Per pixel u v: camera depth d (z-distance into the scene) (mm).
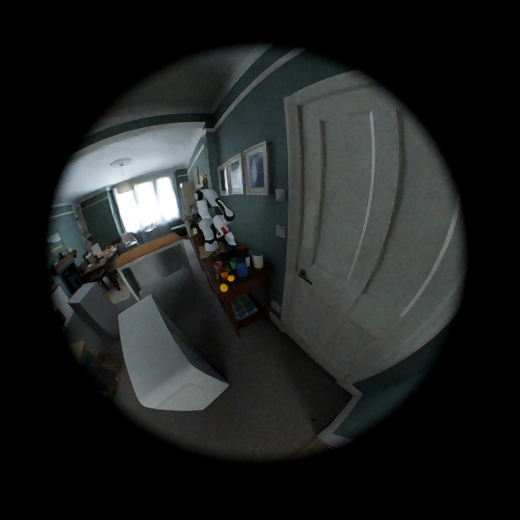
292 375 932
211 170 1501
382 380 378
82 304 643
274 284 1255
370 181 355
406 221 283
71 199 1314
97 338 884
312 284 823
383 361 391
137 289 1760
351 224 499
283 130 560
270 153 723
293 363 1047
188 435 339
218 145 1292
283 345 1250
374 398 340
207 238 1408
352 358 624
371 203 381
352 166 390
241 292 1064
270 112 550
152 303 783
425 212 206
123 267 1339
